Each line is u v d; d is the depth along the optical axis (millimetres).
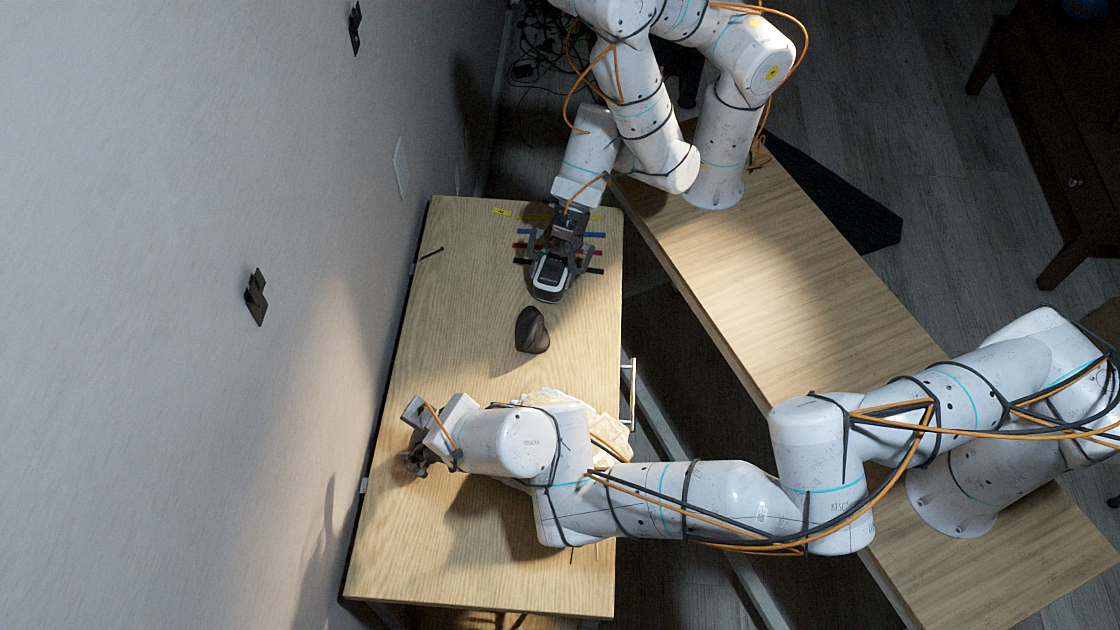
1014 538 1239
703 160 1555
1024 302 2475
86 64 517
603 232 1626
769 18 3336
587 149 1363
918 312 2441
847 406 859
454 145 2048
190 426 700
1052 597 1186
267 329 863
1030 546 1232
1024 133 2946
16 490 479
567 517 1040
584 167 1373
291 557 997
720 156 1524
